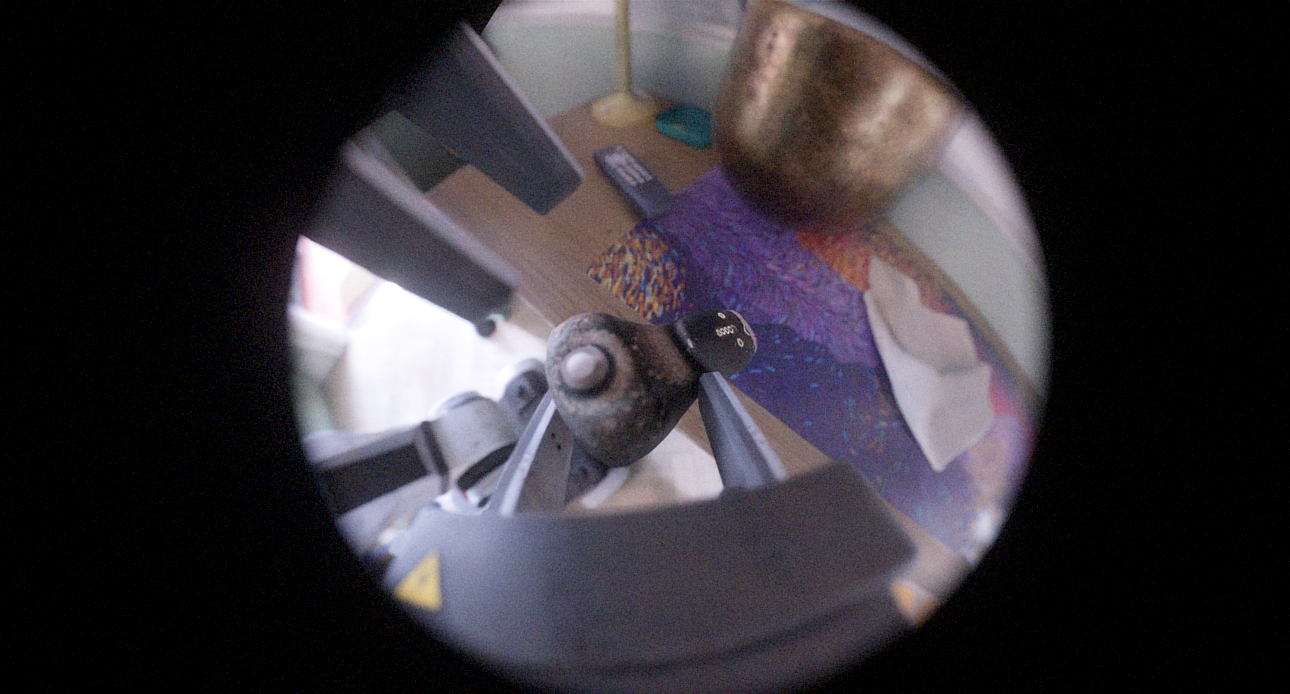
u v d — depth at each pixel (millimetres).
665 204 240
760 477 51
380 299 971
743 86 143
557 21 313
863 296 250
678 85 359
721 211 270
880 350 218
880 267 272
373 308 948
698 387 107
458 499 507
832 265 262
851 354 224
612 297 222
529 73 488
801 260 258
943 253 289
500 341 981
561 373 78
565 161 55
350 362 838
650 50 318
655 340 97
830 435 195
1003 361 257
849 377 215
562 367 72
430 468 267
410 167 738
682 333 101
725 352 112
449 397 349
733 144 187
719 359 108
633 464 877
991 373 243
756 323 224
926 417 186
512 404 721
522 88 553
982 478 186
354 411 766
